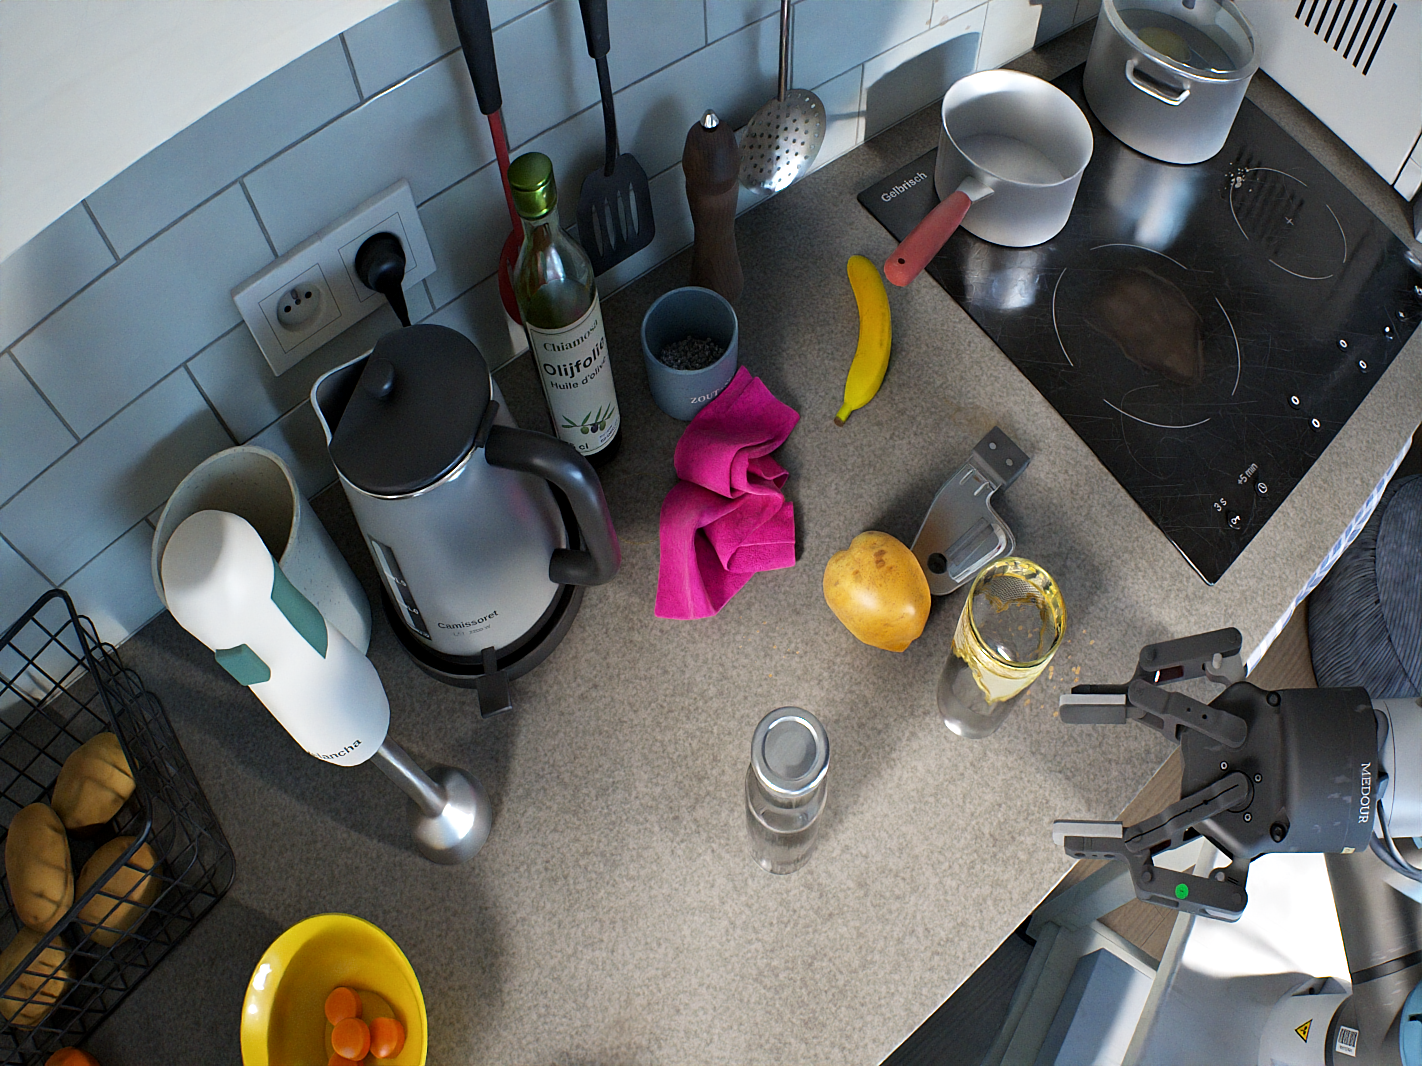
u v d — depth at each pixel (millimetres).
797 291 900
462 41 562
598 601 750
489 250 754
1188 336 877
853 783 683
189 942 612
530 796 677
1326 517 787
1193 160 990
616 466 808
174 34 197
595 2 605
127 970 597
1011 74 936
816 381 850
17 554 587
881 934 632
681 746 696
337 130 585
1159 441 818
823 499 794
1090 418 829
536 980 615
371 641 731
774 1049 596
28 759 669
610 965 621
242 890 634
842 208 953
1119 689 475
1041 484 801
